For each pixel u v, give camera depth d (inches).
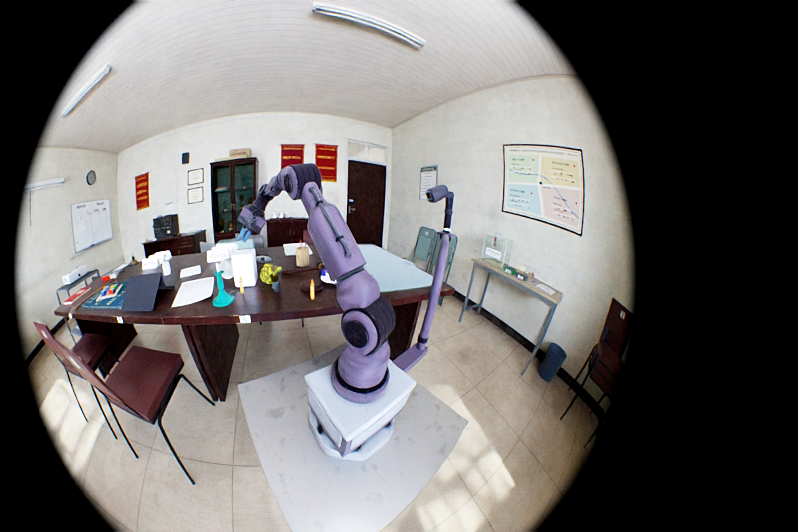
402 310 49.48
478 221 75.03
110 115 31.35
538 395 25.25
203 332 34.61
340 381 13.29
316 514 7.96
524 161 39.44
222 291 27.51
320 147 132.87
